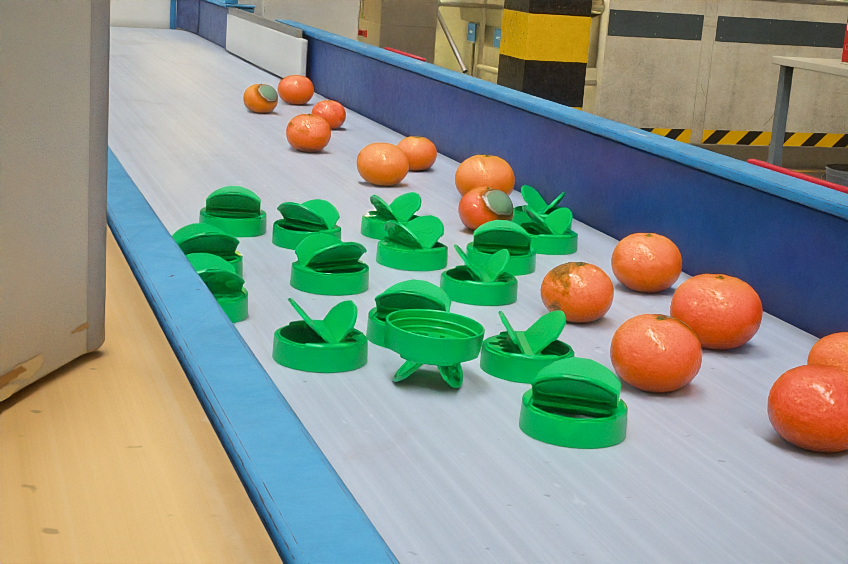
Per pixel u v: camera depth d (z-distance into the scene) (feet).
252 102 7.271
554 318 3.136
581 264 3.572
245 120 7.028
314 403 2.817
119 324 1.886
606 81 27.844
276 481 1.408
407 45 26.356
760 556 2.239
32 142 1.506
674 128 28.622
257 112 7.326
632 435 2.767
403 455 2.566
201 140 6.246
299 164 5.784
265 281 3.783
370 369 3.070
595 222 4.883
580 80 19.931
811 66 17.300
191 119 6.916
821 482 2.587
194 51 10.824
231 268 3.457
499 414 2.834
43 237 1.556
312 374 3.004
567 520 2.325
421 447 2.614
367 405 2.829
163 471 1.387
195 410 1.570
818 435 2.672
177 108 7.301
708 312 3.337
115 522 1.260
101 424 1.505
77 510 1.280
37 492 1.314
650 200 4.498
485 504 2.367
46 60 1.513
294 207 4.216
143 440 1.467
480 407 2.869
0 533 1.221
